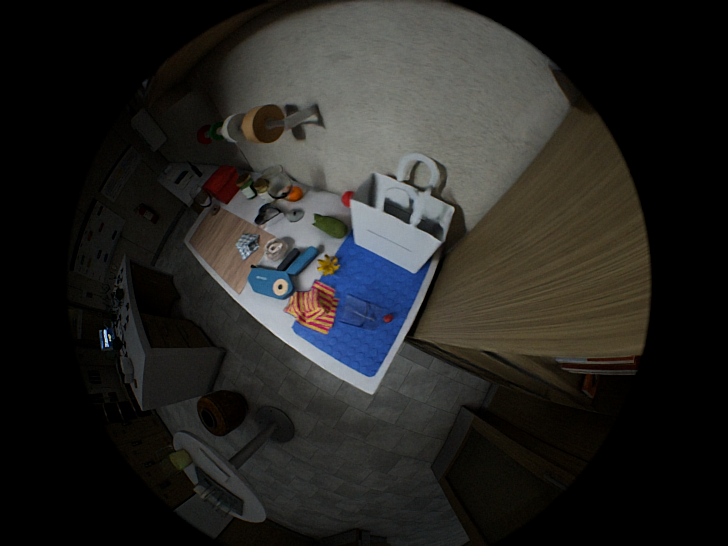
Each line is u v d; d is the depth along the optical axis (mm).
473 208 348
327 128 334
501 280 192
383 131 288
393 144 311
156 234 1526
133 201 829
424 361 1272
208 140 360
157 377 516
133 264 821
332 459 1025
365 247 533
